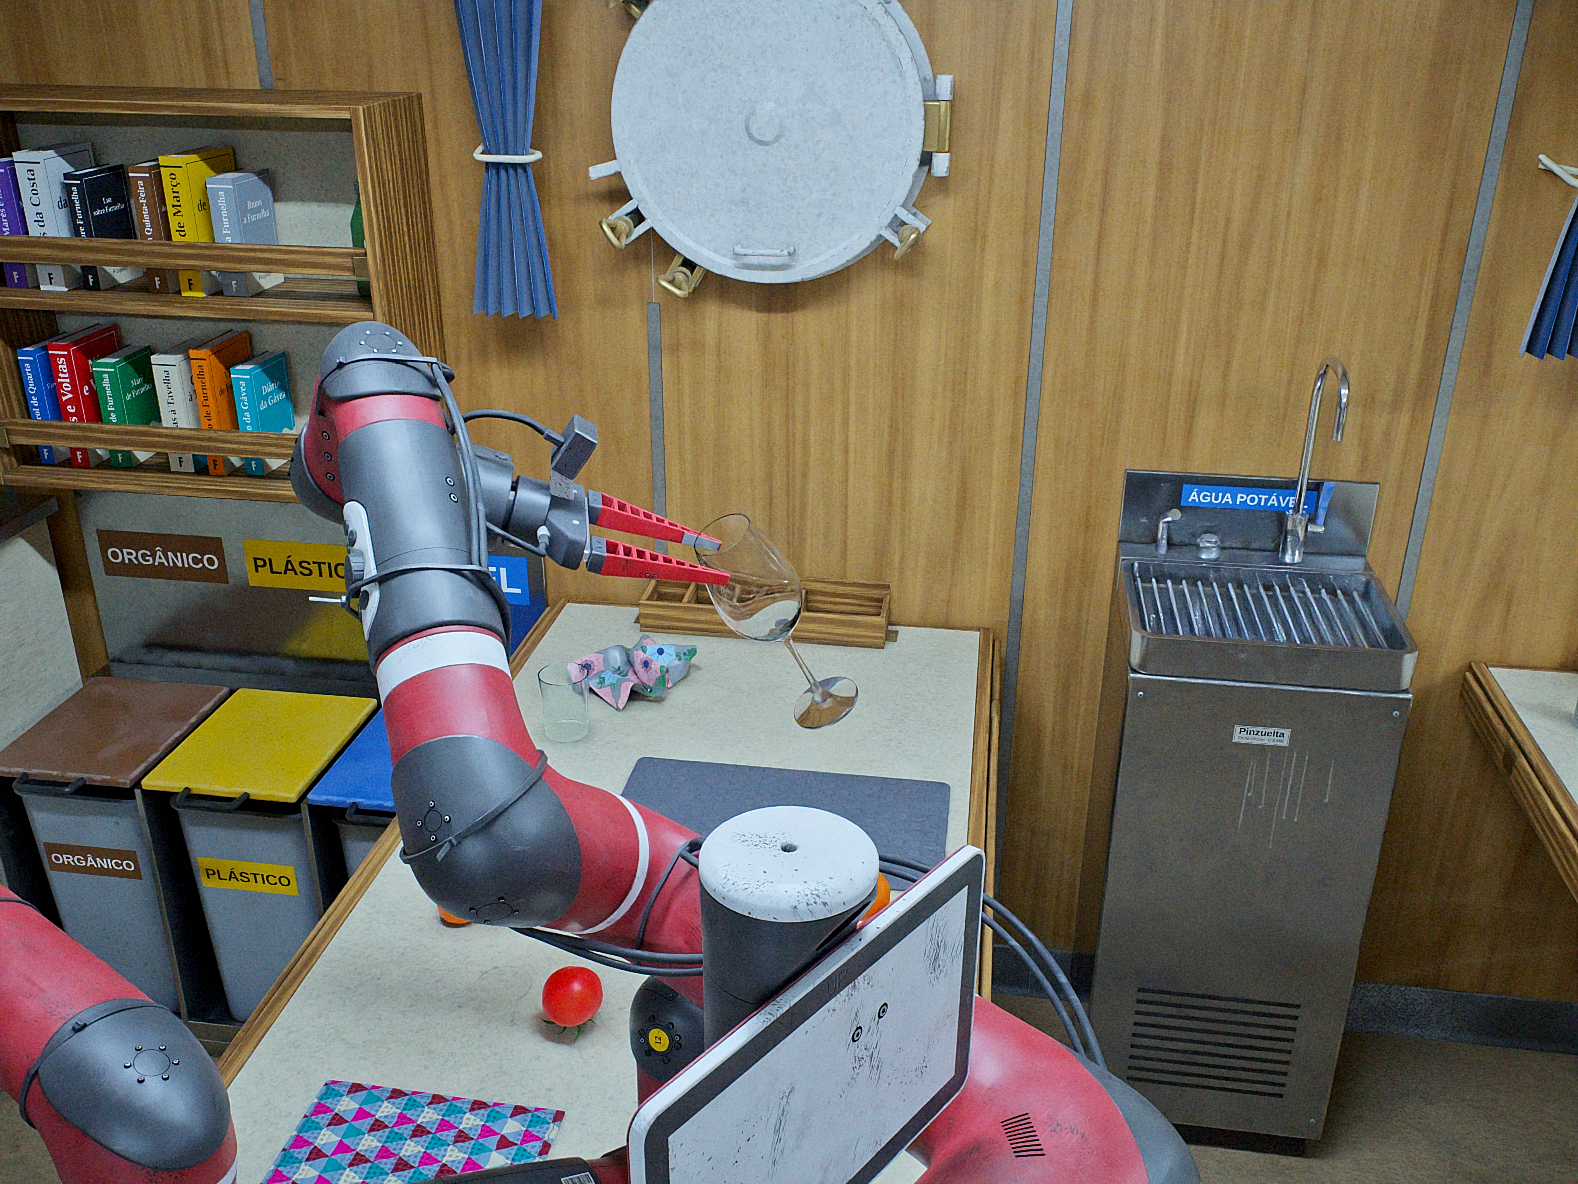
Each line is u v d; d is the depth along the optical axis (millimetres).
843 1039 676
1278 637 2026
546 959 1594
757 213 2100
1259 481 2205
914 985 720
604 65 2118
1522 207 2005
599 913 988
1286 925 2116
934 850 1784
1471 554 2214
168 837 2386
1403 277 2066
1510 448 2141
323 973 1571
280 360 2332
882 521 2343
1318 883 2079
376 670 972
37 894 2503
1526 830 2389
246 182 2161
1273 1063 2219
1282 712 1978
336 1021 1501
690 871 1015
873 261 2174
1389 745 1974
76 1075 888
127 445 2260
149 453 2391
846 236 2093
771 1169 655
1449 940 2496
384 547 986
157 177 2154
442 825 891
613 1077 1428
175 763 2331
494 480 1216
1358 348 2116
